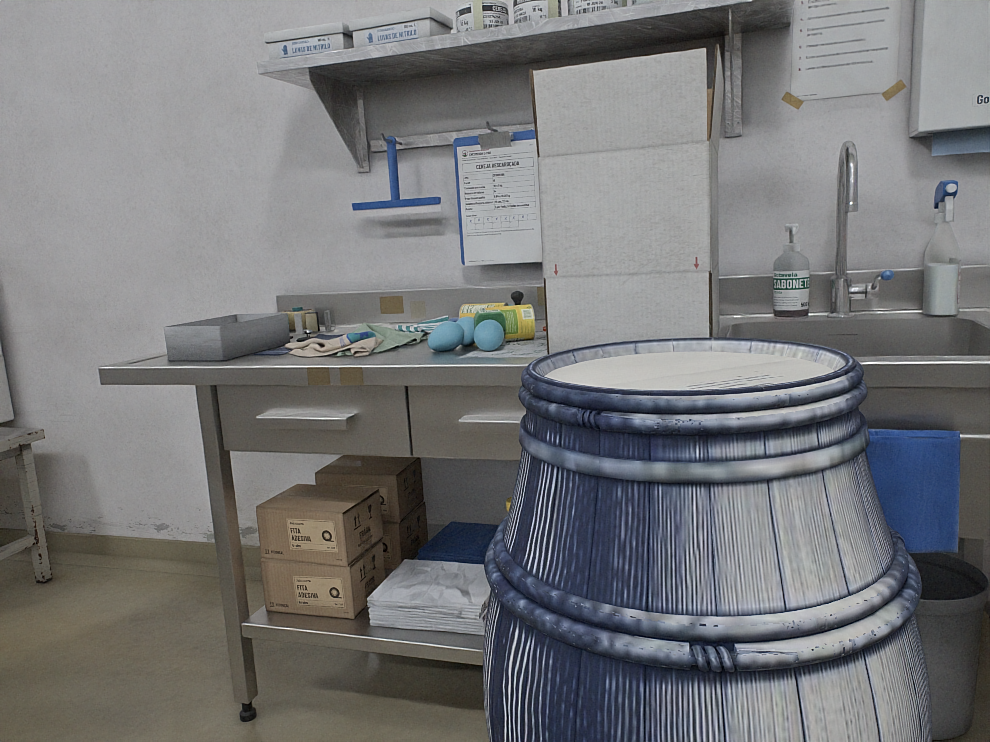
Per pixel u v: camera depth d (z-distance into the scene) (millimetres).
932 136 1711
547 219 1371
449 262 2111
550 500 870
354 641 1613
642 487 795
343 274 2218
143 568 2618
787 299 1731
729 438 774
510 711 895
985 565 1834
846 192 1529
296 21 2123
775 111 1797
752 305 1854
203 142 2281
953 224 1729
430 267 2131
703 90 1250
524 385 929
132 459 2582
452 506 2243
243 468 2450
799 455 780
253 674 1744
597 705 800
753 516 774
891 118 1729
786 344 1040
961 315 1637
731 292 1863
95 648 2115
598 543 816
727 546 772
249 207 2273
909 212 1750
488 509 2209
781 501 780
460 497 2230
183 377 1590
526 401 910
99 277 2488
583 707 810
